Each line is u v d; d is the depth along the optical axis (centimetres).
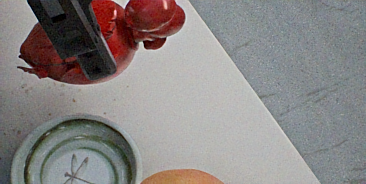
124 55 62.0
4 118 68.7
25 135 67.9
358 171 164.9
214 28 182.0
